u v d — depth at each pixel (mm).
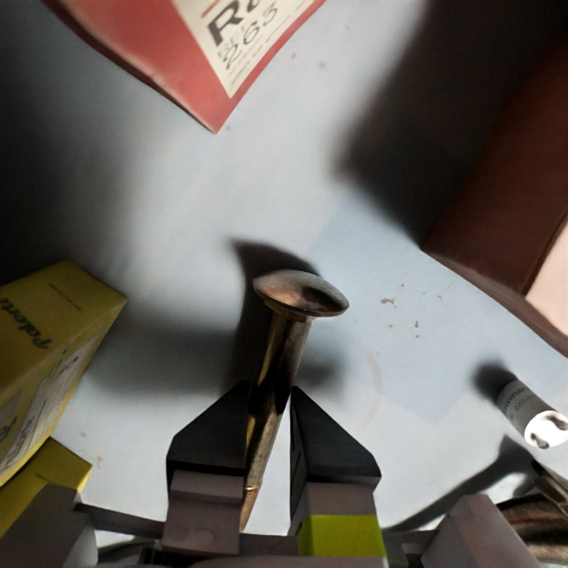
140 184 153
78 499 105
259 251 160
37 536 92
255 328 169
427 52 136
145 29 53
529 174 102
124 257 162
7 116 145
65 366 134
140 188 154
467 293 162
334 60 139
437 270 160
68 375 150
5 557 90
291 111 145
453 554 97
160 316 169
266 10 91
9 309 107
